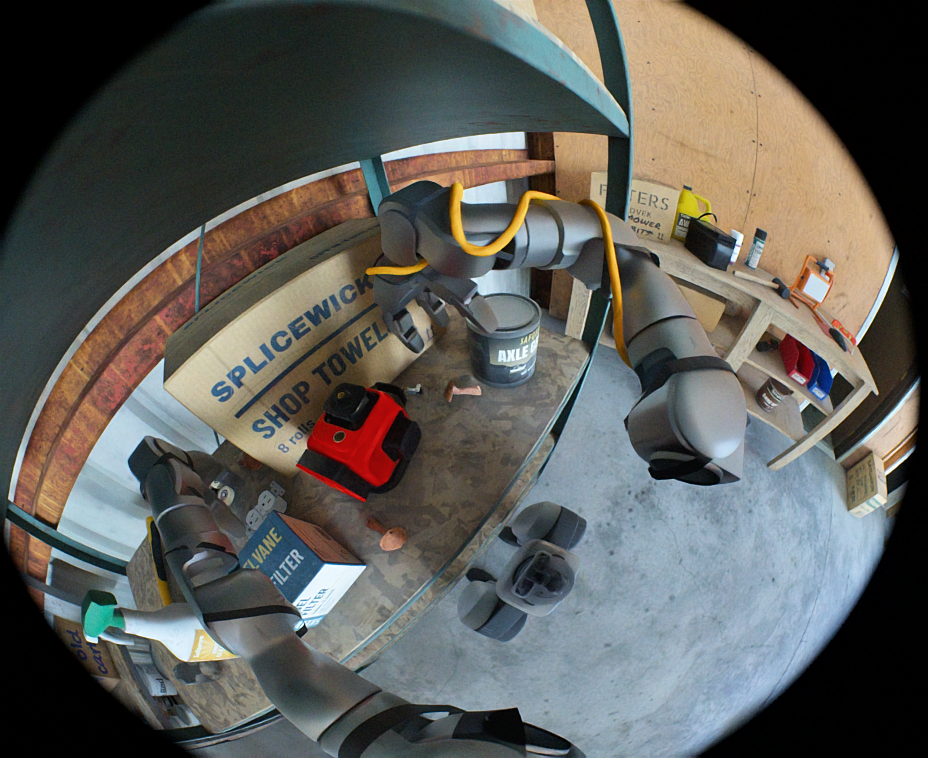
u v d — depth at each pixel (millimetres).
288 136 72
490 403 414
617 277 160
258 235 450
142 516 400
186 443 541
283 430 325
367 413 279
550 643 630
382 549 287
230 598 93
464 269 182
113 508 307
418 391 435
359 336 367
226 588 99
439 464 359
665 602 596
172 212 83
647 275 156
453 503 319
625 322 173
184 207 92
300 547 209
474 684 540
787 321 445
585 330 460
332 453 253
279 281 266
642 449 154
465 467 350
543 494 1099
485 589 401
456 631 737
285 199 489
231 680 110
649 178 774
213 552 119
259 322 243
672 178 688
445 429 396
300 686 55
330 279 291
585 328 456
